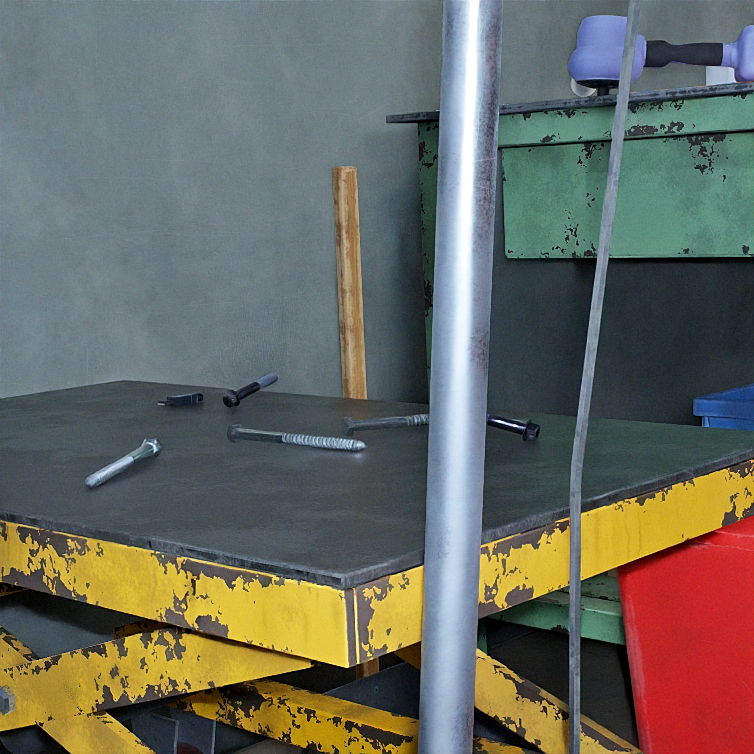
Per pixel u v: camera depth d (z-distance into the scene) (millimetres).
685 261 2709
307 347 2007
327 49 2006
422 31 2146
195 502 968
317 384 2025
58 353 1711
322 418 1316
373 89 2077
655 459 1049
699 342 2760
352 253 1801
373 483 1006
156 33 1792
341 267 1800
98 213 1742
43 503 987
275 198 1950
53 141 1691
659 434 1154
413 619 807
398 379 2146
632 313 2589
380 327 2112
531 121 1883
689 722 1395
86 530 912
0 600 1670
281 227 1960
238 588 822
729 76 1988
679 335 2707
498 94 701
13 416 1417
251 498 974
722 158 1813
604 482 975
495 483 988
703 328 2768
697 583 1360
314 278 2010
